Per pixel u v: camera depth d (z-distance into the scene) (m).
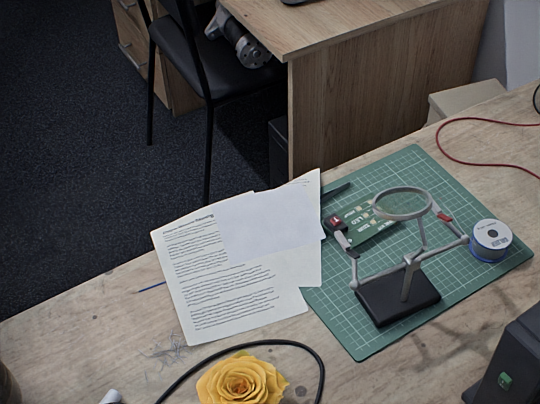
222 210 0.928
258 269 0.874
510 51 1.720
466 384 0.796
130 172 2.198
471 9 1.652
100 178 2.177
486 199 0.968
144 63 2.284
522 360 0.646
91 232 2.047
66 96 2.404
